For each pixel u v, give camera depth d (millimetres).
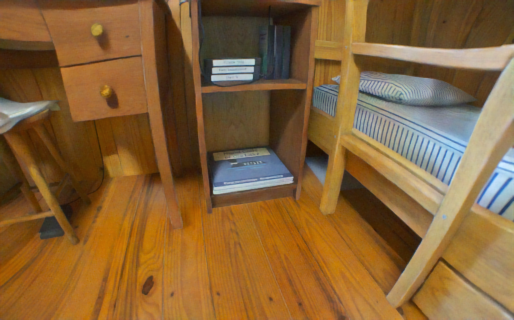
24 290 498
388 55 454
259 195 910
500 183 332
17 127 477
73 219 761
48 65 705
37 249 612
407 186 451
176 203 722
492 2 810
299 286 574
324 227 785
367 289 545
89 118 539
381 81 742
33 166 533
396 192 542
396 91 668
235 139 1145
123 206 863
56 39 432
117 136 985
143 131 1011
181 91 981
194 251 684
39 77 767
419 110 680
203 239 734
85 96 511
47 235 651
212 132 1098
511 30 772
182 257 659
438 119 578
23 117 495
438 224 369
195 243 715
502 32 789
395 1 1016
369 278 578
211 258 662
